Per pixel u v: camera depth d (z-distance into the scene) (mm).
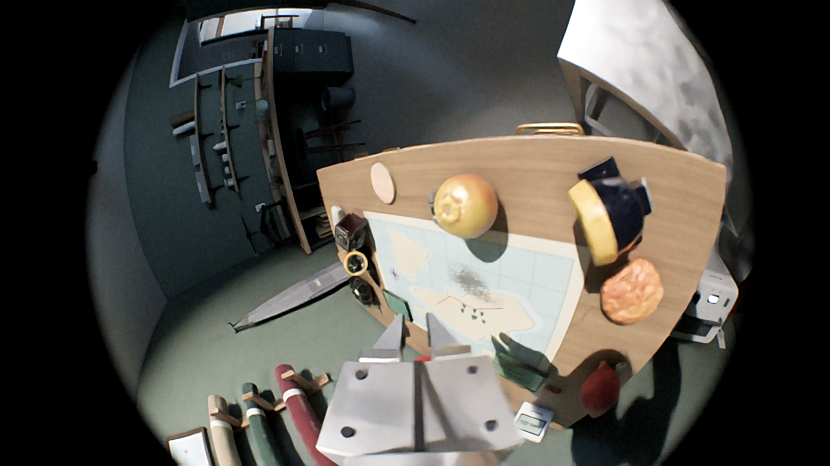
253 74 1259
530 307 255
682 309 77
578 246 181
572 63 144
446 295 392
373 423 60
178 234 1032
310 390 494
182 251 1079
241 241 1623
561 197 181
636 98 104
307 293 1038
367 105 1651
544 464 194
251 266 1535
